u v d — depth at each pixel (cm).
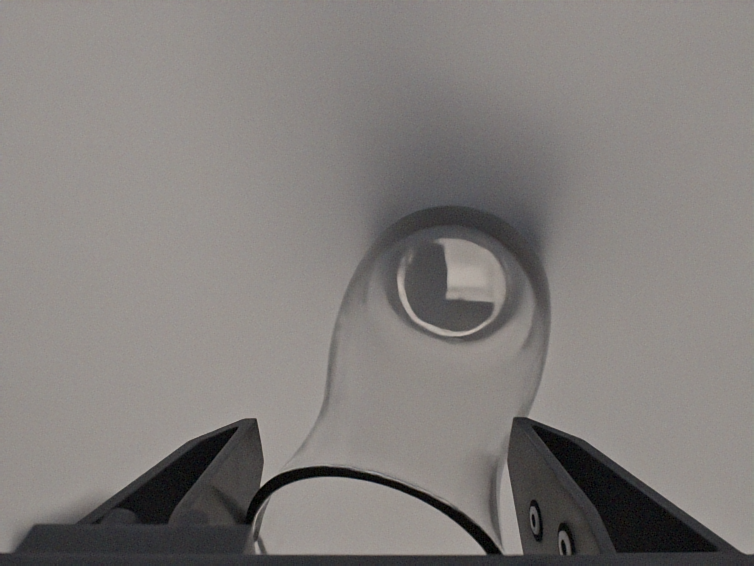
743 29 15.8
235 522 9.5
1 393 36.5
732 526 24.0
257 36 20.1
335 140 21.1
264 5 19.5
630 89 17.4
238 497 9.7
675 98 17.1
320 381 27.3
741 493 23.1
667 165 18.1
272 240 24.2
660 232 19.1
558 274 21.0
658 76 17.0
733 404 21.3
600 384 22.7
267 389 28.7
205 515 5.2
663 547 8.5
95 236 27.2
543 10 17.0
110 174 25.1
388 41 18.8
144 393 31.9
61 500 40.9
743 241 18.5
